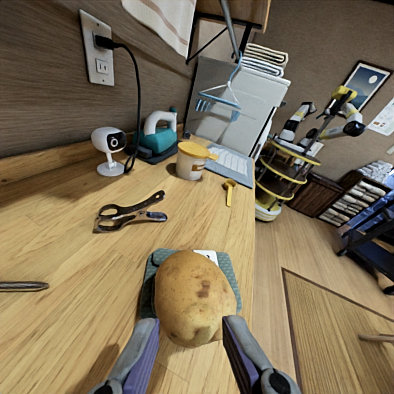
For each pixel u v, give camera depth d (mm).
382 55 1225
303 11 1280
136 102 440
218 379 117
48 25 195
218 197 364
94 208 234
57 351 105
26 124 225
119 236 207
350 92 893
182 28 168
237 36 1023
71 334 115
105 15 254
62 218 201
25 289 123
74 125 300
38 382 91
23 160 226
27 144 237
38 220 188
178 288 98
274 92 599
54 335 111
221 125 768
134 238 212
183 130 899
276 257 1287
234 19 450
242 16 424
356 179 1704
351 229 1780
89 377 99
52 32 203
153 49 399
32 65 200
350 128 918
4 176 211
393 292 1183
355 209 1854
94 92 307
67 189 249
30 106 219
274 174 2318
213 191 381
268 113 652
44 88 226
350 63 1342
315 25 1300
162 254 182
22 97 206
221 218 303
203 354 128
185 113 813
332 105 1572
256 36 1519
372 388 671
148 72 425
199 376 115
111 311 136
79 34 234
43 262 151
